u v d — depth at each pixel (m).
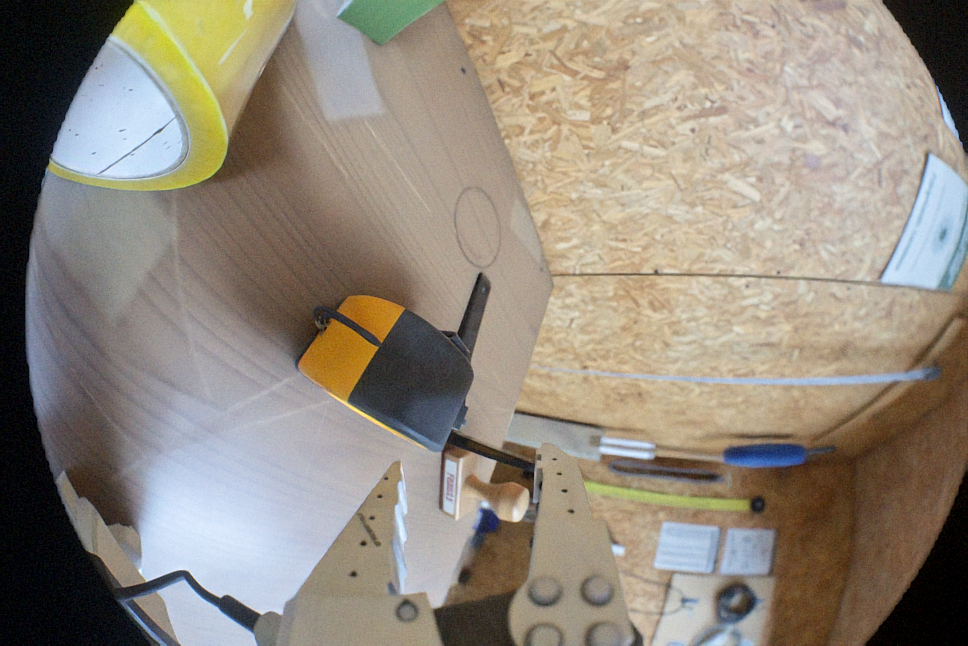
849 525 0.367
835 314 0.242
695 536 0.794
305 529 0.094
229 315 0.076
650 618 0.620
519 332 0.329
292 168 0.095
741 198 0.221
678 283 0.350
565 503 0.068
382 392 0.085
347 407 0.130
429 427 0.096
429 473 0.188
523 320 0.339
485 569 1.013
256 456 0.081
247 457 0.077
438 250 0.196
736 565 0.613
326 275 0.119
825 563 0.342
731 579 0.574
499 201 0.275
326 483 0.112
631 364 0.559
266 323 0.092
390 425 0.085
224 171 0.066
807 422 0.483
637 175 0.259
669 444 0.933
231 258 0.076
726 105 0.161
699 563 0.704
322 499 0.108
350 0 0.077
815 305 0.256
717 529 0.767
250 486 0.075
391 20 0.100
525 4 0.153
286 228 0.097
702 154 0.209
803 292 0.255
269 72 0.068
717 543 0.725
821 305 0.249
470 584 0.971
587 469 1.219
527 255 0.344
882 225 0.120
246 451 0.077
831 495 0.532
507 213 0.292
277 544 0.078
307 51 0.081
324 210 0.114
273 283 0.094
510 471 1.352
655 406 0.689
